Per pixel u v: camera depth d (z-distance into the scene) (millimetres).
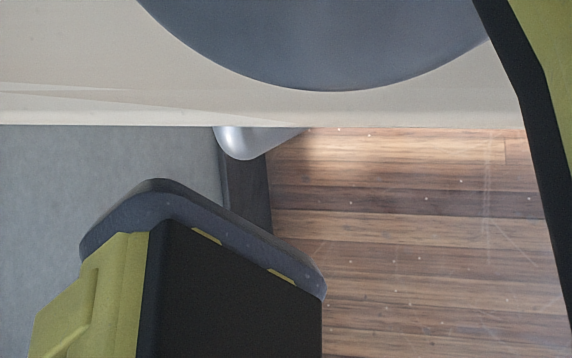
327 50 158
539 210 1162
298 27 156
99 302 116
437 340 1242
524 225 1172
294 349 119
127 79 233
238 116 225
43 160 967
